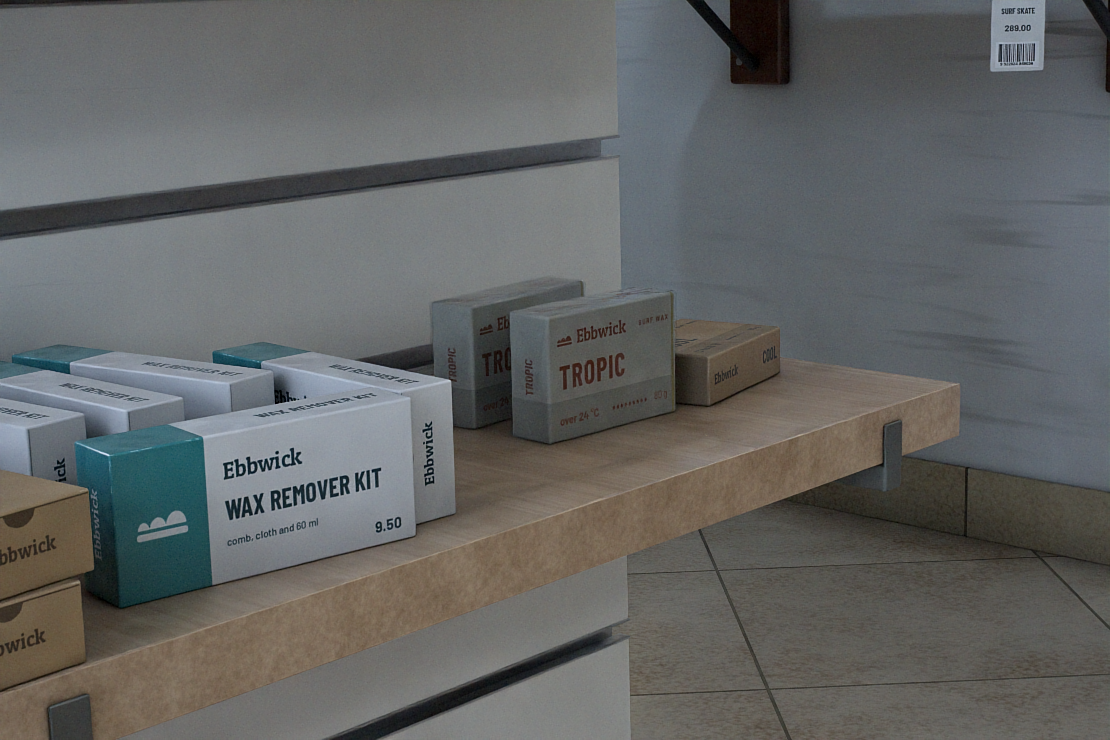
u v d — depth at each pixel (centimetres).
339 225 92.2
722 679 164.7
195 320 86.6
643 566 196.4
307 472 66.4
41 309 80.7
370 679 97.2
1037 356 194.7
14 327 79.8
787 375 95.3
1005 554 197.0
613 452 81.1
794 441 83.0
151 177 83.9
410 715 101.5
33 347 80.6
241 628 61.7
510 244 100.9
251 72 87.2
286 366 74.5
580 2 102.7
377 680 97.6
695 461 79.4
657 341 86.5
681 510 77.8
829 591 186.9
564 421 82.9
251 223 88.3
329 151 91.2
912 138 200.5
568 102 102.9
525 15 99.8
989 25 192.2
